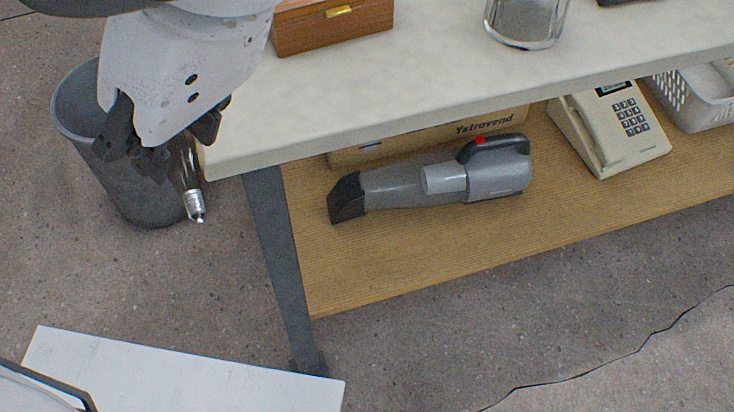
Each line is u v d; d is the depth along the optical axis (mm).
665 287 1293
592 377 1187
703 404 1154
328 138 544
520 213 1158
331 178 1199
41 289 1282
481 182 1094
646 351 1215
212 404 594
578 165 1220
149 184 1225
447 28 613
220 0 264
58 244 1342
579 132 1207
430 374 1192
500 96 570
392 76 576
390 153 1218
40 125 1532
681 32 618
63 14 166
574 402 1160
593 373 1192
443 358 1210
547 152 1237
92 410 285
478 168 1089
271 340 1228
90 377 606
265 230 690
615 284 1298
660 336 1233
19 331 1228
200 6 265
